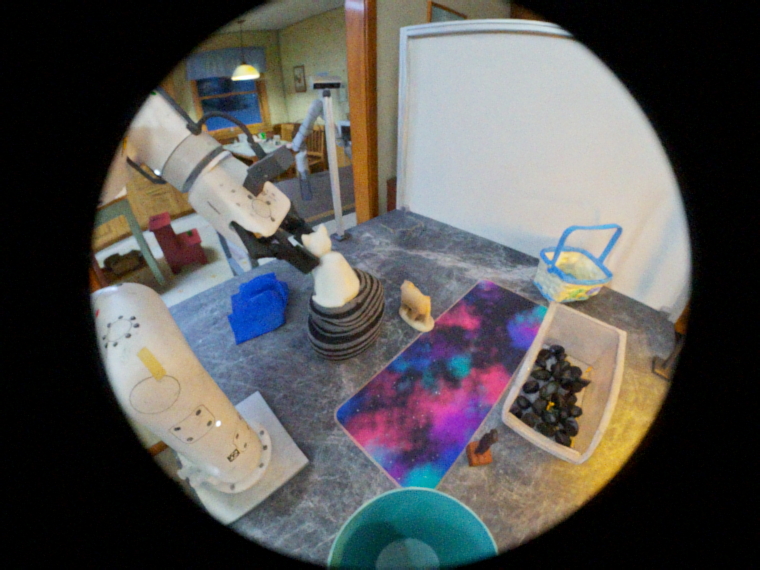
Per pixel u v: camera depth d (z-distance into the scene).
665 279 0.644
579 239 0.788
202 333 0.615
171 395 0.216
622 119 0.568
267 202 0.321
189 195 0.279
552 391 0.468
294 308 0.696
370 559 0.281
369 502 0.267
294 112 4.200
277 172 0.280
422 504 0.302
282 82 4.030
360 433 0.441
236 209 0.280
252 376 0.527
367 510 0.278
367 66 1.106
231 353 0.572
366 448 0.421
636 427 0.419
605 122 0.603
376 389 0.511
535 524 0.316
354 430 0.445
